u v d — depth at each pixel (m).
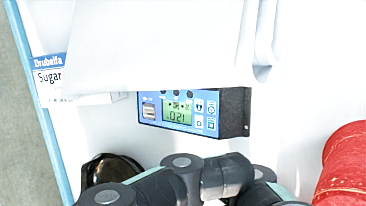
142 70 0.310
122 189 0.164
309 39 0.330
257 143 0.380
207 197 0.185
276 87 0.356
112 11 0.356
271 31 0.255
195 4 0.291
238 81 0.258
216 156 0.192
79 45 0.388
